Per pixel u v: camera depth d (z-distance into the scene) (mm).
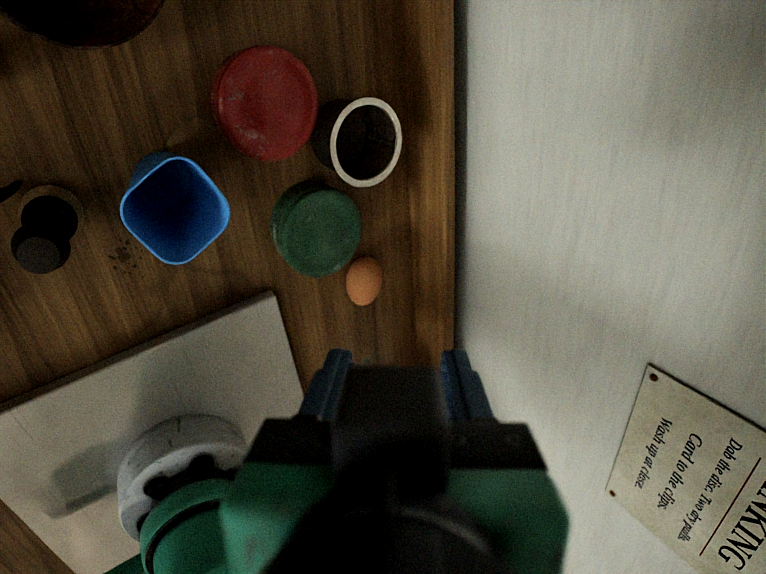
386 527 68
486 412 134
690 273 284
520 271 435
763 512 283
